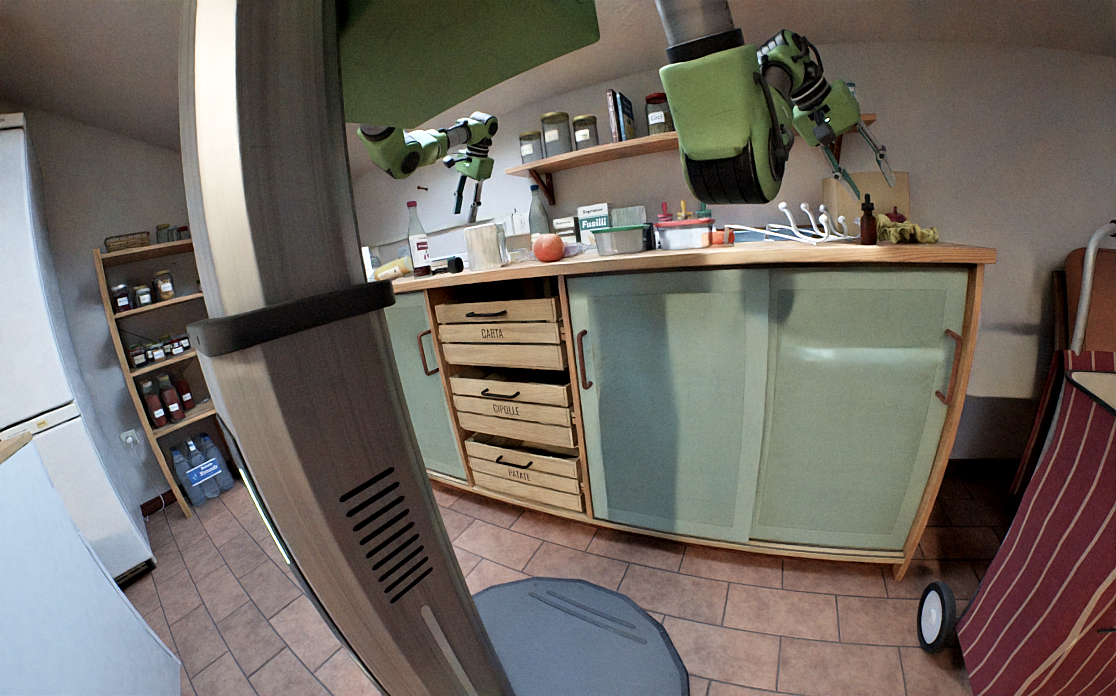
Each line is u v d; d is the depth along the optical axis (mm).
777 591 808
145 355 1172
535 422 1112
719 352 799
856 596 713
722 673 633
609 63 1098
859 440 714
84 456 719
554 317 966
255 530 1219
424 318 1233
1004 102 607
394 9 190
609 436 999
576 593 671
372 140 601
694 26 232
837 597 731
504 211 1532
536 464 1154
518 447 1616
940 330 573
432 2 193
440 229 1721
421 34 229
